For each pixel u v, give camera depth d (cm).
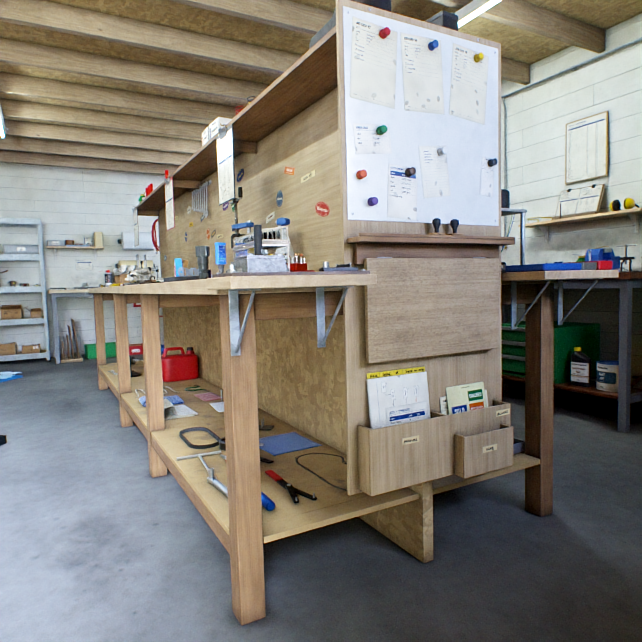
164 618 135.6
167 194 335.9
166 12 310.1
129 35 316.1
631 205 323.5
